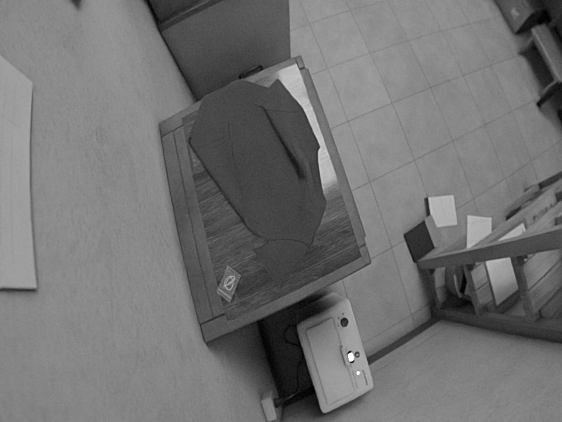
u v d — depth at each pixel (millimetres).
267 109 695
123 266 384
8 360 152
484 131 1603
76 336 244
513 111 1630
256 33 1170
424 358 1037
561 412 386
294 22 1753
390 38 1724
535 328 657
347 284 1466
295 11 1770
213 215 662
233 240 652
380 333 1417
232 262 643
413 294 1447
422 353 1090
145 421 313
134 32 654
